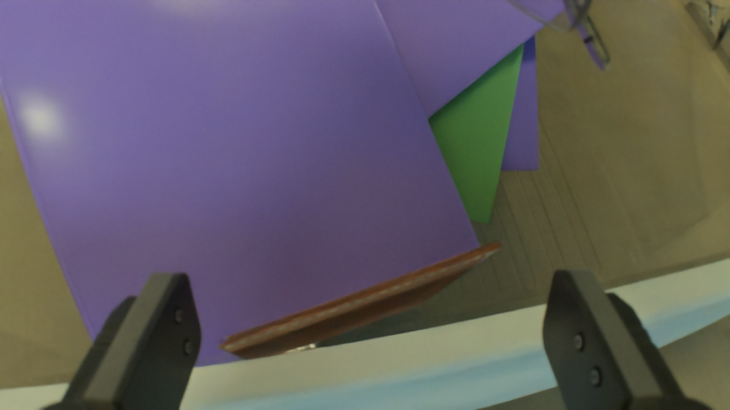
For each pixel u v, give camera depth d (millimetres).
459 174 226
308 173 202
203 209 205
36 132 208
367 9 198
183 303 105
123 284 209
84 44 205
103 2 204
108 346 91
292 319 141
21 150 209
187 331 107
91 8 204
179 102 204
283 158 203
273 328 140
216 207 205
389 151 200
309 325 162
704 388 263
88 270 209
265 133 203
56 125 207
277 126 202
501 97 224
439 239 201
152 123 205
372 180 201
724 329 279
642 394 74
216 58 202
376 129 200
